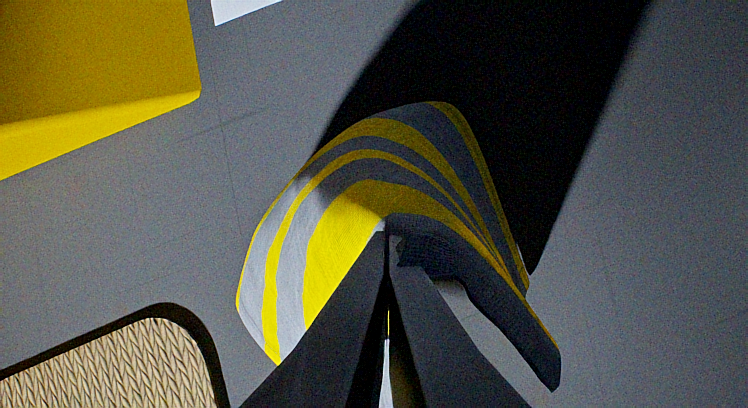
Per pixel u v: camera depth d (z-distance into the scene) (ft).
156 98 0.904
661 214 0.897
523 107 0.919
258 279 0.765
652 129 0.910
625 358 0.879
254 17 0.945
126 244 0.918
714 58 0.917
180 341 0.888
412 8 0.939
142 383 0.884
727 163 0.901
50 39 0.847
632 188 0.902
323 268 0.547
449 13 0.936
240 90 0.935
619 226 0.897
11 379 0.890
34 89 0.825
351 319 0.321
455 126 0.855
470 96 0.923
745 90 0.911
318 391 0.273
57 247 0.921
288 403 0.266
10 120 0.803
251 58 0.939
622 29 0.926
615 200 0.901
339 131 0.924
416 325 0.317
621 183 0.903
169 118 0.934
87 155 0.933
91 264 0.917
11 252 0.923
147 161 0.929
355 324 0.318
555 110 0.917
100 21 0.885
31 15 0.840
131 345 0.889
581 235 0.898
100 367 0.888
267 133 0.927
